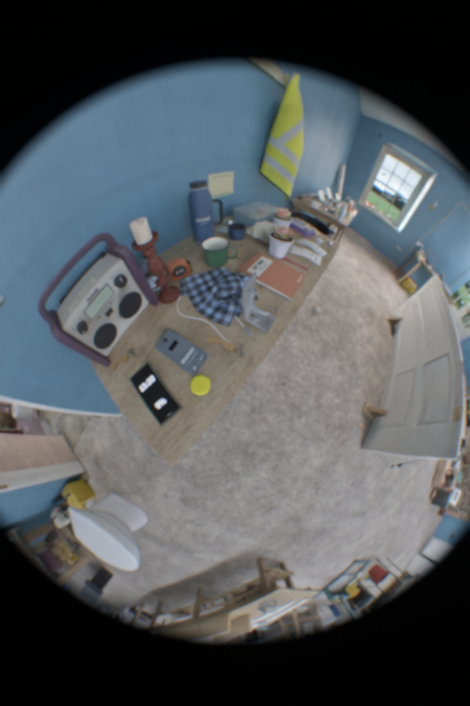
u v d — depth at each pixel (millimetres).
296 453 1011
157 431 353
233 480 939
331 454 989
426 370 642
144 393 375
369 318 1452
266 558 565
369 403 1109
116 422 1044
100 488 766
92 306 275
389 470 830
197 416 372
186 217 550
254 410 1131
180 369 412
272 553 595
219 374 410
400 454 512
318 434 1058
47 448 564
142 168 216
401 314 1335
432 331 668
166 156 224
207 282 506
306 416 1111
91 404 701
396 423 740
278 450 1025
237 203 691
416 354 840
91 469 830
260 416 1116
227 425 1090
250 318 461
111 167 140
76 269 309
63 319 226
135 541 364
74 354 474
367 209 1526
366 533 509
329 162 762
